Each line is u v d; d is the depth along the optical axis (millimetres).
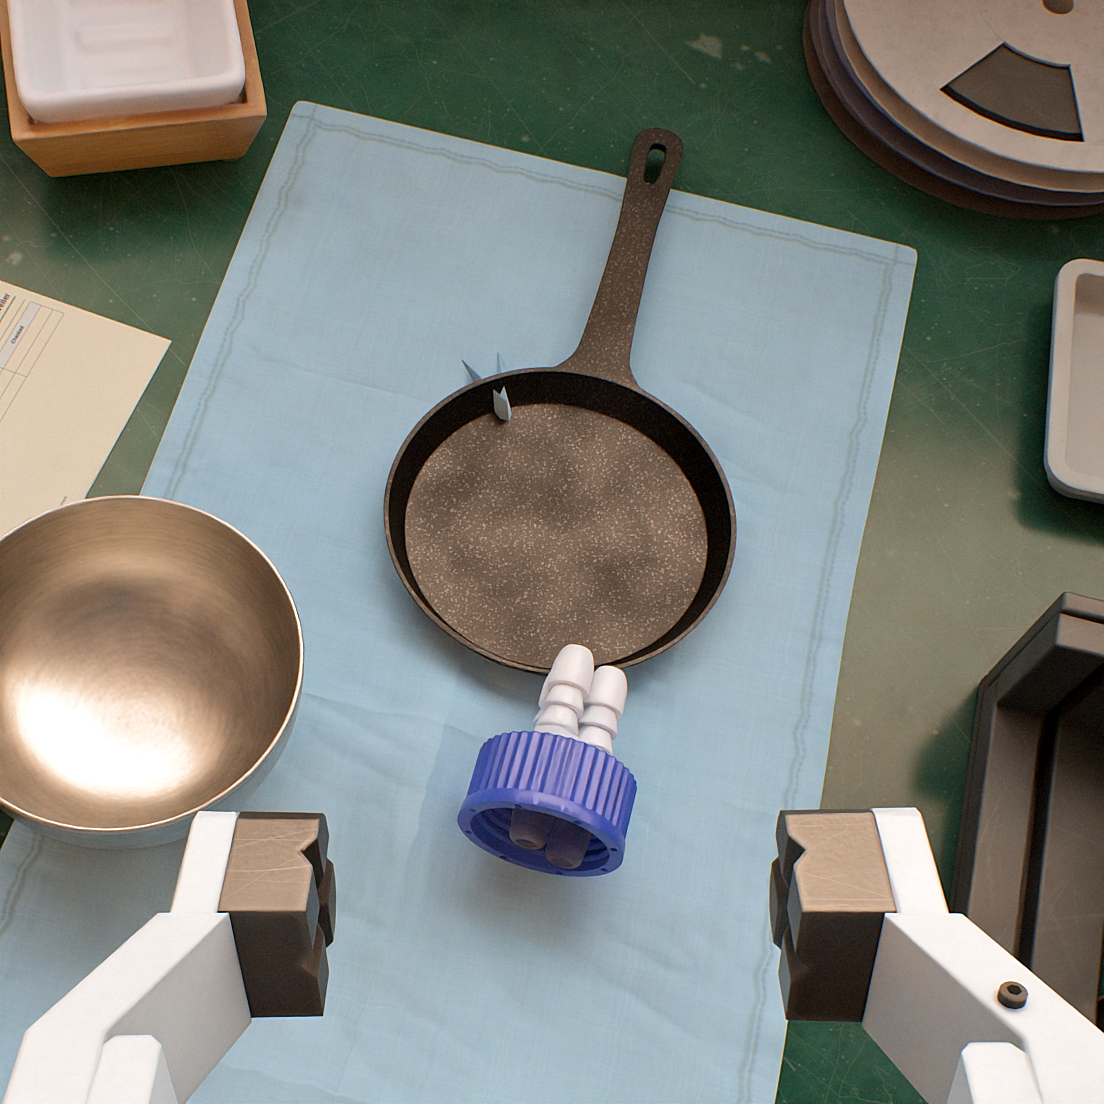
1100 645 471
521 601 542
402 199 613
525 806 460
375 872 499
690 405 580
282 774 516
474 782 481
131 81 599
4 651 500
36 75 573
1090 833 498
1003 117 597
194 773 499
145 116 577
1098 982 479
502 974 492
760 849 512
